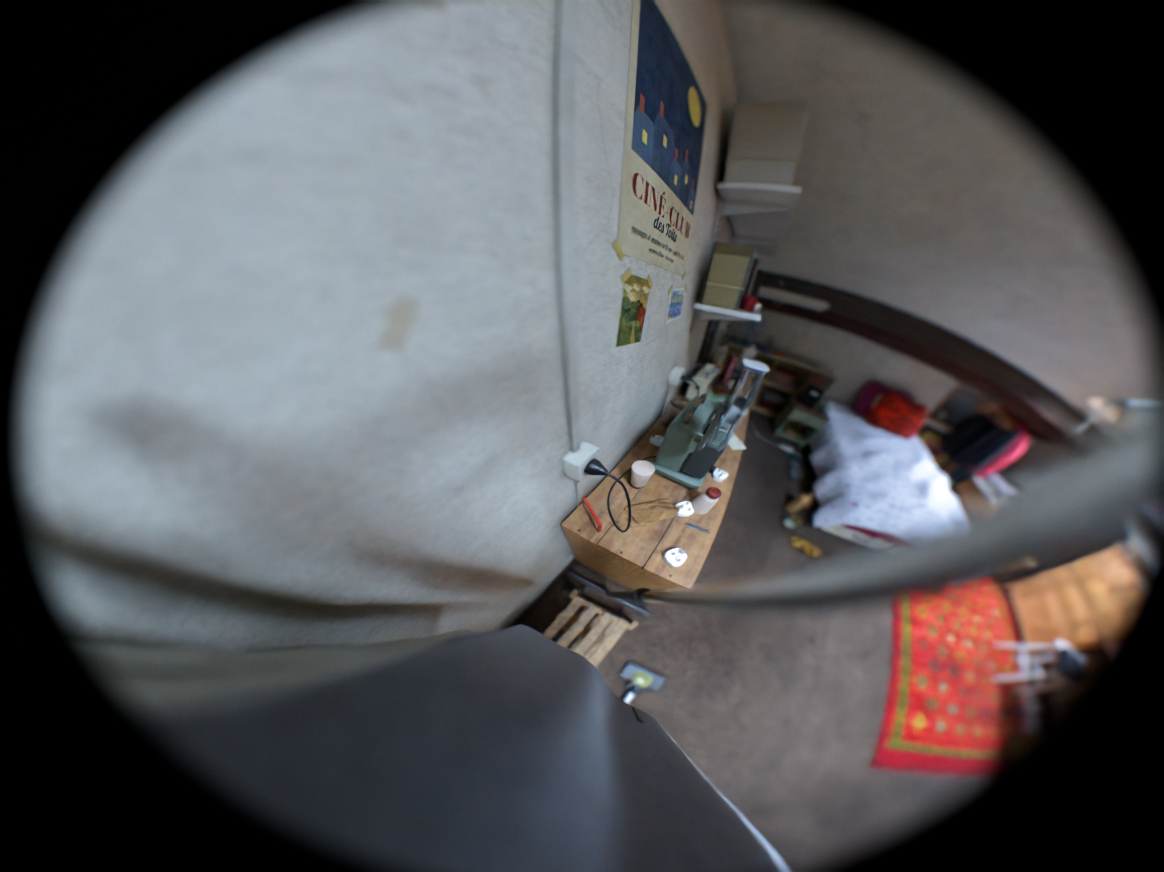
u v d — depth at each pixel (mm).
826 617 662
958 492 1012
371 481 140
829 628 610
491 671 92
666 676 573
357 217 52
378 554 162
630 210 195
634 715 139
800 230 596
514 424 264
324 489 108
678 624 773
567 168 100
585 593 914
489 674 87
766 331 1923
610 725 95
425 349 136
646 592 268
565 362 272
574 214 151
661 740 93
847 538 997
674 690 516
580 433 424
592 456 424
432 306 121
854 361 1536
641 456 761
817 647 549
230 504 53
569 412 341
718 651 642
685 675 569
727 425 634
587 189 136
